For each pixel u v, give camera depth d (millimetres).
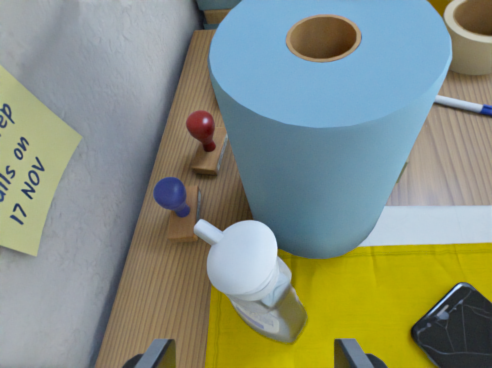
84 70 302
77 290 302
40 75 253
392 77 173
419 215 342
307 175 199
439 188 354
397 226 339
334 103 169
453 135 383
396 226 339
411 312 298
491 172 355
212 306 324
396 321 296
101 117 329
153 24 429
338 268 326
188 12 547
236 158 255
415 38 185
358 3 207
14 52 231
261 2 221
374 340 291
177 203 319
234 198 381
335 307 309
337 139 167
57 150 268
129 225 387
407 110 163
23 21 237
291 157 187
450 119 394
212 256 172
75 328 301
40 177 253
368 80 174
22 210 237
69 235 290
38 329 259
